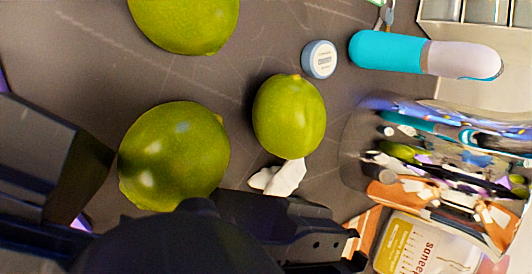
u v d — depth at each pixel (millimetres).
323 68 222
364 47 247
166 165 87
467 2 377
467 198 201
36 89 59
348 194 335
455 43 192
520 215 161
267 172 196
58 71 68
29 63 55
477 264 375
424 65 218
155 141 87
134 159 80
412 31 414
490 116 241
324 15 231
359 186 286
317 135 165
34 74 58
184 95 134
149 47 110
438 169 222
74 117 77
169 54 121
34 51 56
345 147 286
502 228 173
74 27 72
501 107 528
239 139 176
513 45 376
